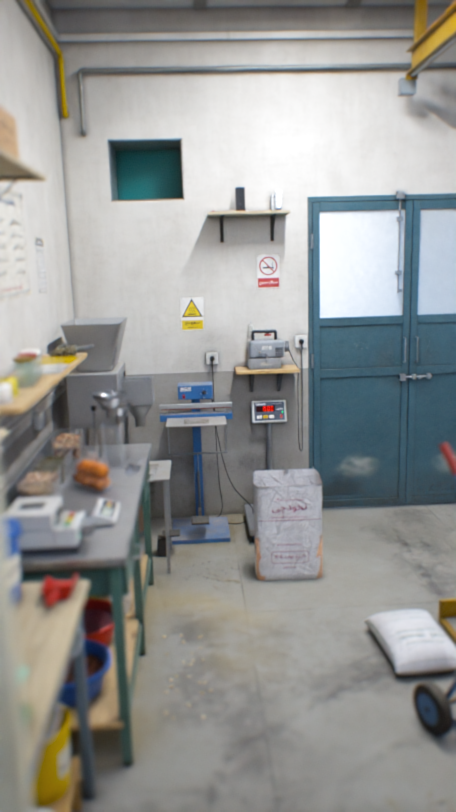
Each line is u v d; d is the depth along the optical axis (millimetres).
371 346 4990
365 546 4527
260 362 4780
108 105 4538
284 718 2843
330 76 4579
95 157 4600
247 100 4580
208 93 4557
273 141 4644
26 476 3226
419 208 4793
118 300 4804
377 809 2358
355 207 4767
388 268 4885
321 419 5083
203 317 4861
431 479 5231
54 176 4293
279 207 4608
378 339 4982
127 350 4881
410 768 2544
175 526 4892
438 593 3864
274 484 4188
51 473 3211
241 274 4816
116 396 3407
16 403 2405
